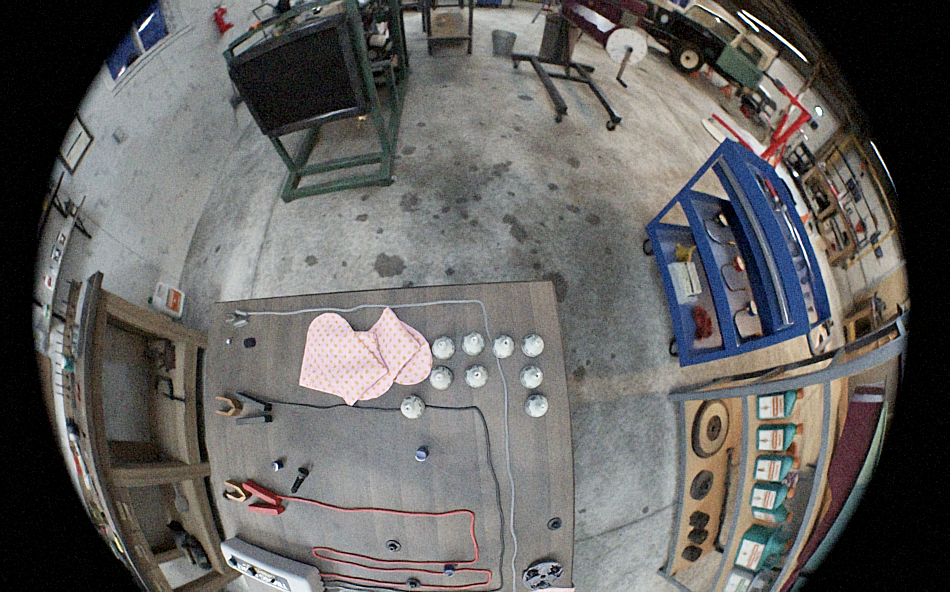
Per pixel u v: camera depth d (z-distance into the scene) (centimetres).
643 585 73.0
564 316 123.9
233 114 148.4
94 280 27.9
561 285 128.8
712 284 82.9
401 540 28.8
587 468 101.7
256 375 35.4
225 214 139.9
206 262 127.6
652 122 187.6
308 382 35.6
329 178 147.3
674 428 106.5
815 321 43.1
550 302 41.0
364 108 105.0
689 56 232.0
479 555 28.4
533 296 41.2
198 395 100.8
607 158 161.1
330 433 33.6
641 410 110.1
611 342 120.6
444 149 155.6
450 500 31.5
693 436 92.6
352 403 34.5
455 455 33.7
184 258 126.6
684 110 212.5
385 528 29.3
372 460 32.8
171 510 53.8
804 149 162.8
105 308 35.8
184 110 86.3
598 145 165.3
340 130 163.5
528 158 155.4
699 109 225.0
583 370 116.2
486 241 134.8
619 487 97.9
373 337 37.0
